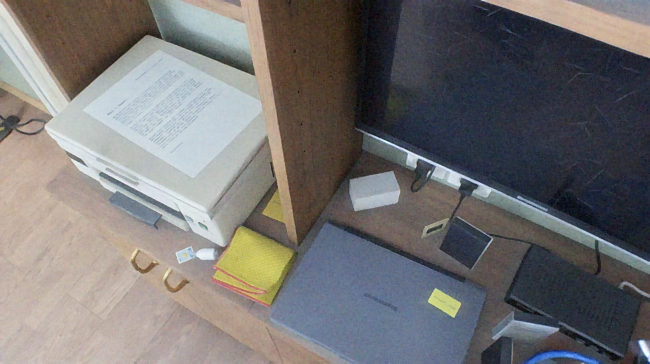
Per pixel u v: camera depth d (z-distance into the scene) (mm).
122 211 937
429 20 538
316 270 828
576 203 627
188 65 934
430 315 778
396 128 720
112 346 1513
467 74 566
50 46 816
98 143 828
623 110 481
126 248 1158
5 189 1876
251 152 808
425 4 524
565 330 753
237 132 833
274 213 922
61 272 1664
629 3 274
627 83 456
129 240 900
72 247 1719
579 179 592
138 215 885
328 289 808
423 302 791
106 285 1632
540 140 580
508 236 880
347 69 693
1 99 2173
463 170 709
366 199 887
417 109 661
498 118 592
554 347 764
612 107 487
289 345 996
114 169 804
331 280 817
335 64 643
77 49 872
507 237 876
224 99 879
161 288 1448
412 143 726
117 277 1648
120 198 908
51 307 1591
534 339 736
